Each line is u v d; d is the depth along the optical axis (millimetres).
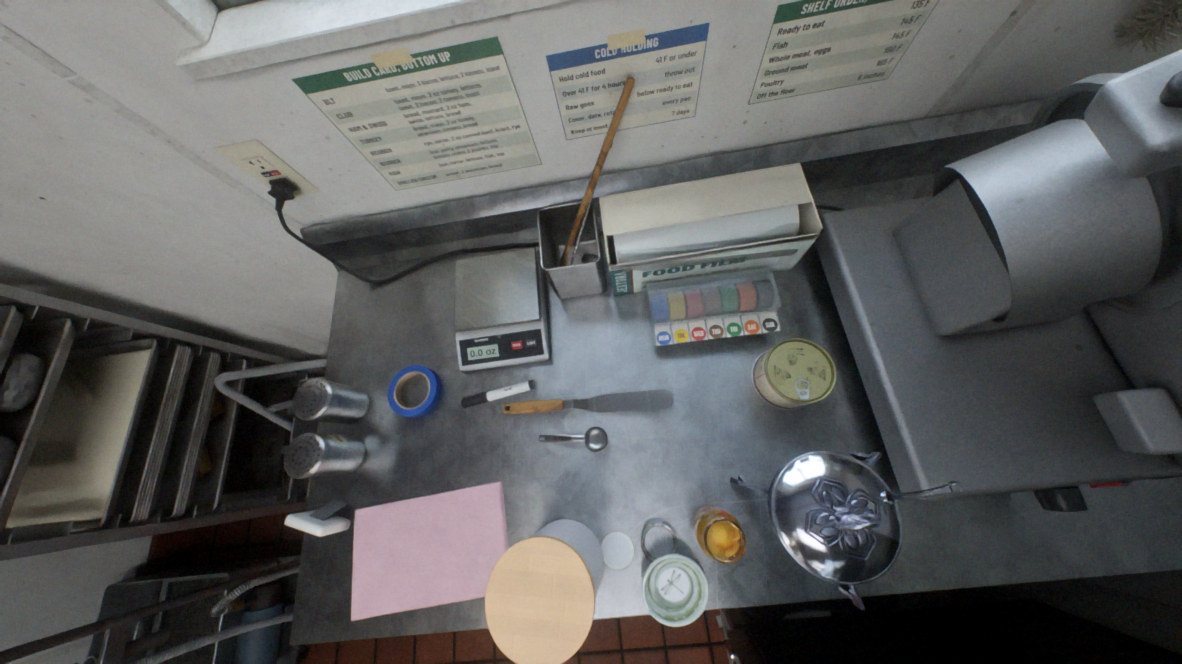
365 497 646
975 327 503
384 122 551
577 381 666
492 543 597
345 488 655
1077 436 486
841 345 632
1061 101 427
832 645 821
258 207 685
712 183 610
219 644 1173
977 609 900
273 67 464
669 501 588
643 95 556
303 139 563
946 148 669
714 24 474
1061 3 498
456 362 705
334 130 555
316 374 1454
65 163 557
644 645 1271
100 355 993
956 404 514
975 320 487
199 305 999
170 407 971
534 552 440
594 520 592
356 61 468
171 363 1020
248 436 1311
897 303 566
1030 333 531
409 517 624
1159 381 409
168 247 763
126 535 854
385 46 456
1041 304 405
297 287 968
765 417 610
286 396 1341
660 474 602
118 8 393
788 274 682
